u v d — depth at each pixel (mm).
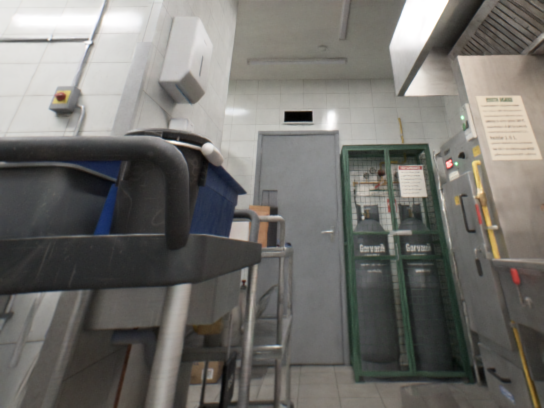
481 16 2741
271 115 4554
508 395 1931
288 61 4277
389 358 2993
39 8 2318
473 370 3173
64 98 1907
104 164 663
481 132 2220
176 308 379
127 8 2316
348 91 4729
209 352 1449
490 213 2055
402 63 2952
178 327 373
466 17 2998
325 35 3849
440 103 4631
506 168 2103
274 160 4254
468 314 2317
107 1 2348
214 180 764
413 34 2628
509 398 1924
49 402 852
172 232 397
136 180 483
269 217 1658
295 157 4272
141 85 1395
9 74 2062
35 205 445
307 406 2471
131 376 1327
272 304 3509
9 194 450
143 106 1411
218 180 800
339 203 3983
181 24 1700
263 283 3599
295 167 4210
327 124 4489
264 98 4679
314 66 4487
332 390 2725
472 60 2495
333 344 3351
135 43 2173
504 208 1988
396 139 4382
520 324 1701
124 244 401
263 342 1588
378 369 2968
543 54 2515
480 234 2128
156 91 1533
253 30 3749
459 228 2430
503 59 2498
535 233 1923
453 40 3326
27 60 2111
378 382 2869
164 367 355
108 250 398
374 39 3933
